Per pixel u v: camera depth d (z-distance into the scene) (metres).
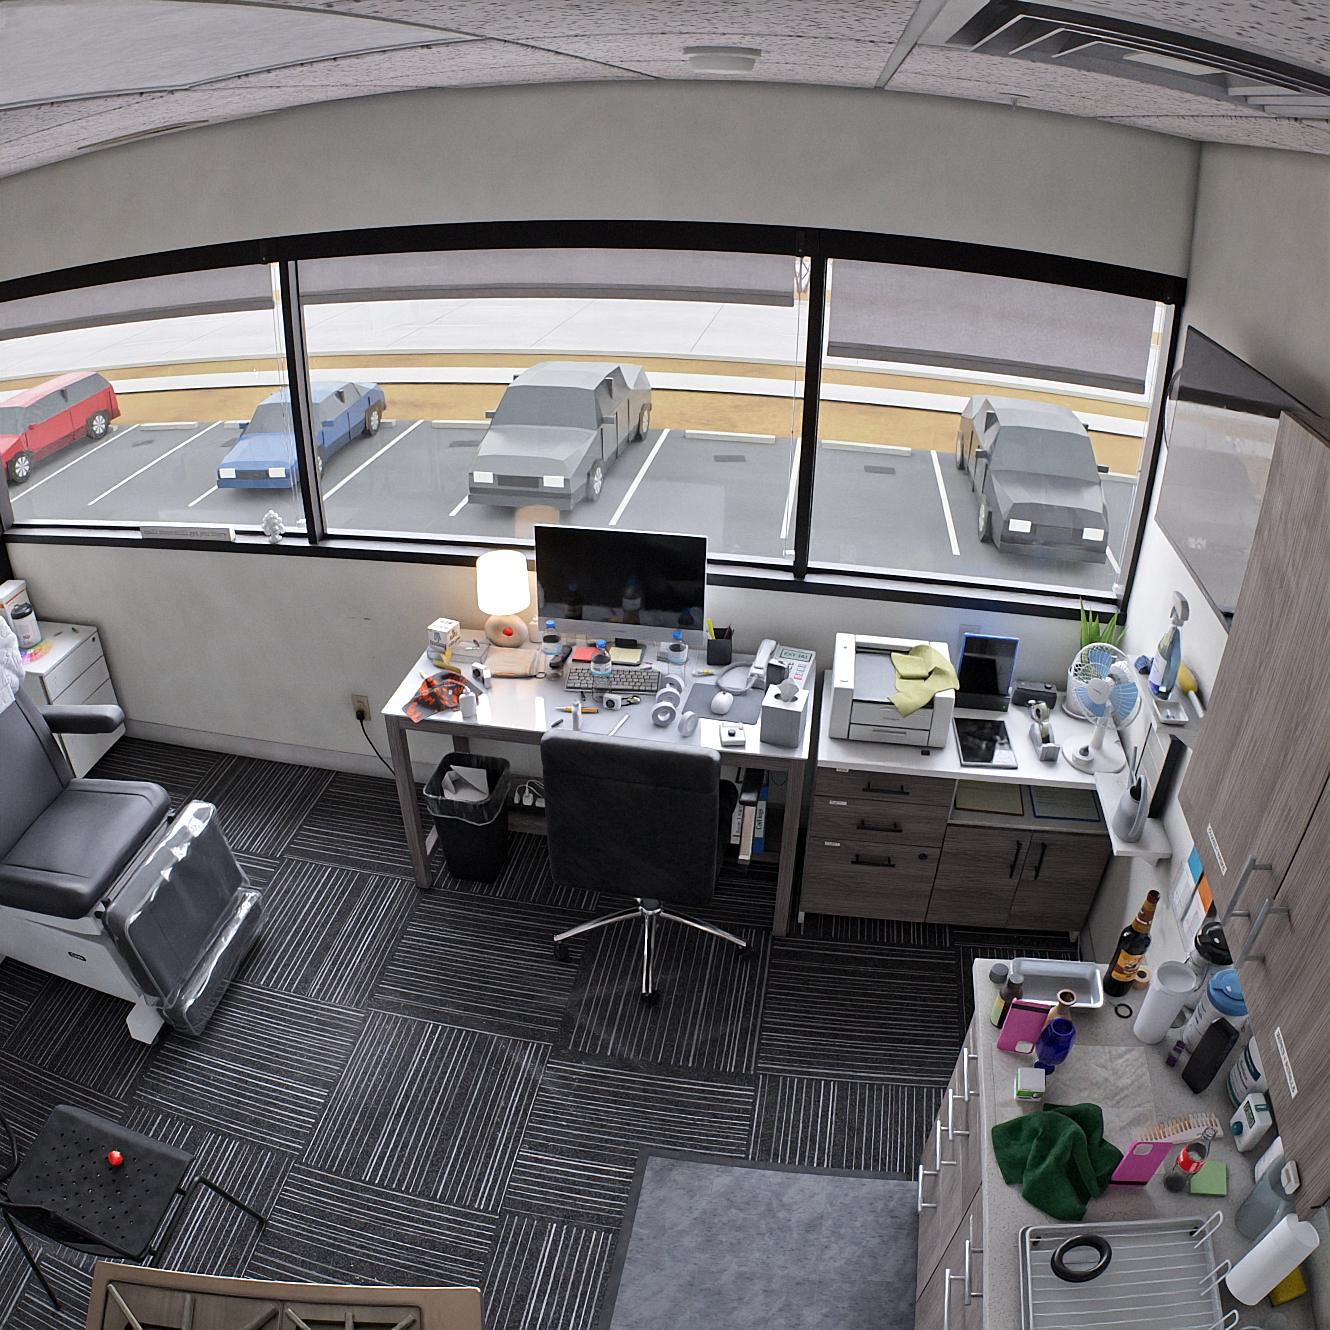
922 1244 2.104
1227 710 1.509
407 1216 2.293
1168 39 0.731
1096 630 3.073
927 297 2.770
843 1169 2.479
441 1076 2.723
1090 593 3.200
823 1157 2.517
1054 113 2.359
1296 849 1.192
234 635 3.734
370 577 3.500
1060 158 2.425
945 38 1.092
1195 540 2.193
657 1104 2.678
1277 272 1.899
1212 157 2.229
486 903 3.377
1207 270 2.361
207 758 4.025
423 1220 2.288
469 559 3.390
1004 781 2.871
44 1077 2.487
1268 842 1.287
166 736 4.084
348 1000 2.950
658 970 3.138
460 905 3.361
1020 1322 1.264
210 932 2.913
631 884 2.762
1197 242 2.422
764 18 1.037
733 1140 2.571
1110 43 0.821
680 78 2.421
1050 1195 1.462
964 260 2.636
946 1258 1.811
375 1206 2.308
